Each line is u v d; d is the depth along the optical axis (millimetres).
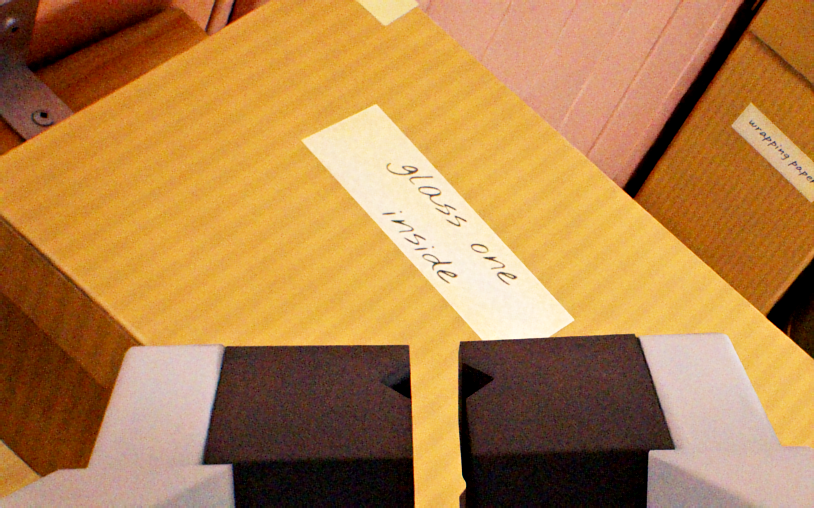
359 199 606
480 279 608
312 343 568
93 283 548
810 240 1720
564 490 84
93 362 566
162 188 577
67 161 568
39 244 548
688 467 82
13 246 555
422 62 653
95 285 548
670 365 93
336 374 91
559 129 1402
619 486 84
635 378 91
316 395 89
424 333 587
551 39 1207
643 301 633
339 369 92
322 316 575
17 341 594
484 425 86
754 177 1716
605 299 627
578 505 85
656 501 84
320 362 93
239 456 82
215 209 581
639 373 92
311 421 86
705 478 80
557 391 90
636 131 1690
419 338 585
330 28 644
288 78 624
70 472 80
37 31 722
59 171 565
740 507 78
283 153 605
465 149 639
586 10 1219
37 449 626
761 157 1698
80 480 79
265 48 627
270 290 572
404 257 601
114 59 749
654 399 89
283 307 571
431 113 641
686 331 634
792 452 83
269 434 84
